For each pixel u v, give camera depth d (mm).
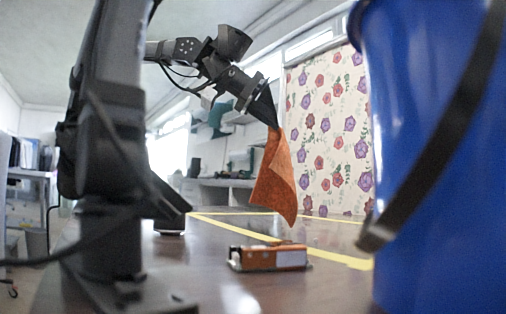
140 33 297
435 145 143
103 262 226
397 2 210
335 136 1325
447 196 176
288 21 3162
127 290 197
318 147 1415
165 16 3522
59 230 3862
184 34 4046
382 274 230
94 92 247
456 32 170
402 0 205
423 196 155
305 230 731
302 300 257
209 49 678
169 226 552
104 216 243
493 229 150
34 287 1657
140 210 247
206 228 695
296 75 1608
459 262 163
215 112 3968
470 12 162
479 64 124
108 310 173
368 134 1164
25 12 2874
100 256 226
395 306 205
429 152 145
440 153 142
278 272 354
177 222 556
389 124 230
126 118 271
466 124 131
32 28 3333
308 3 2880
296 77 1607
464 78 129
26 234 2052
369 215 346
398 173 218
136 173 240
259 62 3828
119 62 279
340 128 1302
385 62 232
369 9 249
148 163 284
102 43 273
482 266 151
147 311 185
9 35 3364
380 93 243
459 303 158
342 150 1281
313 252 473
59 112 8126
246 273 345
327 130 1372
